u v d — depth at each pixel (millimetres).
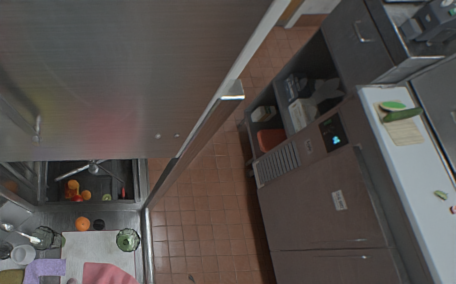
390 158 784
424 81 825
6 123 270
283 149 1343
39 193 808
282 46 2173
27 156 359
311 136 1155
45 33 163
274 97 1617
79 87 216
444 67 785
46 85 212
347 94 939
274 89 1445
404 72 847
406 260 795
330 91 1371
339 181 989
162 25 160
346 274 971
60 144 324
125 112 256
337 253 1007
